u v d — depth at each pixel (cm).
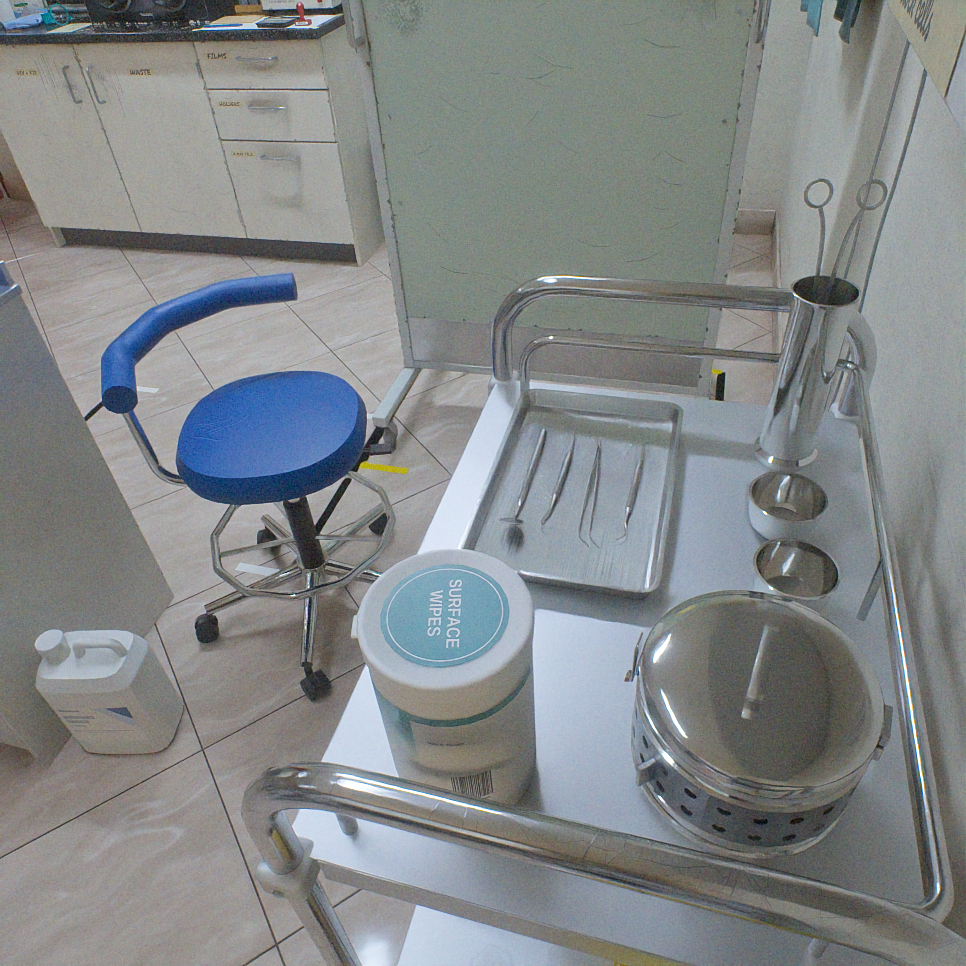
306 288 294.6
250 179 291.4
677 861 36.4
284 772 42.4
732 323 253.6
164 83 275.5
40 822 138.5
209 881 128.6
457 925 88.0
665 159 165.3
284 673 159.5
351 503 198.5
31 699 140.4
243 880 128.3
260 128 276.6
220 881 128.4
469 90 167.1
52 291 308.0
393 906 123.6
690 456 80.7
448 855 51.2
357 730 58.8
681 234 174.9
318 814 54.0
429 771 48.0
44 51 280.2
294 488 130.6
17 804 141.4
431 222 190.2
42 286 312.2
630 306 190.2
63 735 149.4
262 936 121.6
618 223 177.3
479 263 193.9
